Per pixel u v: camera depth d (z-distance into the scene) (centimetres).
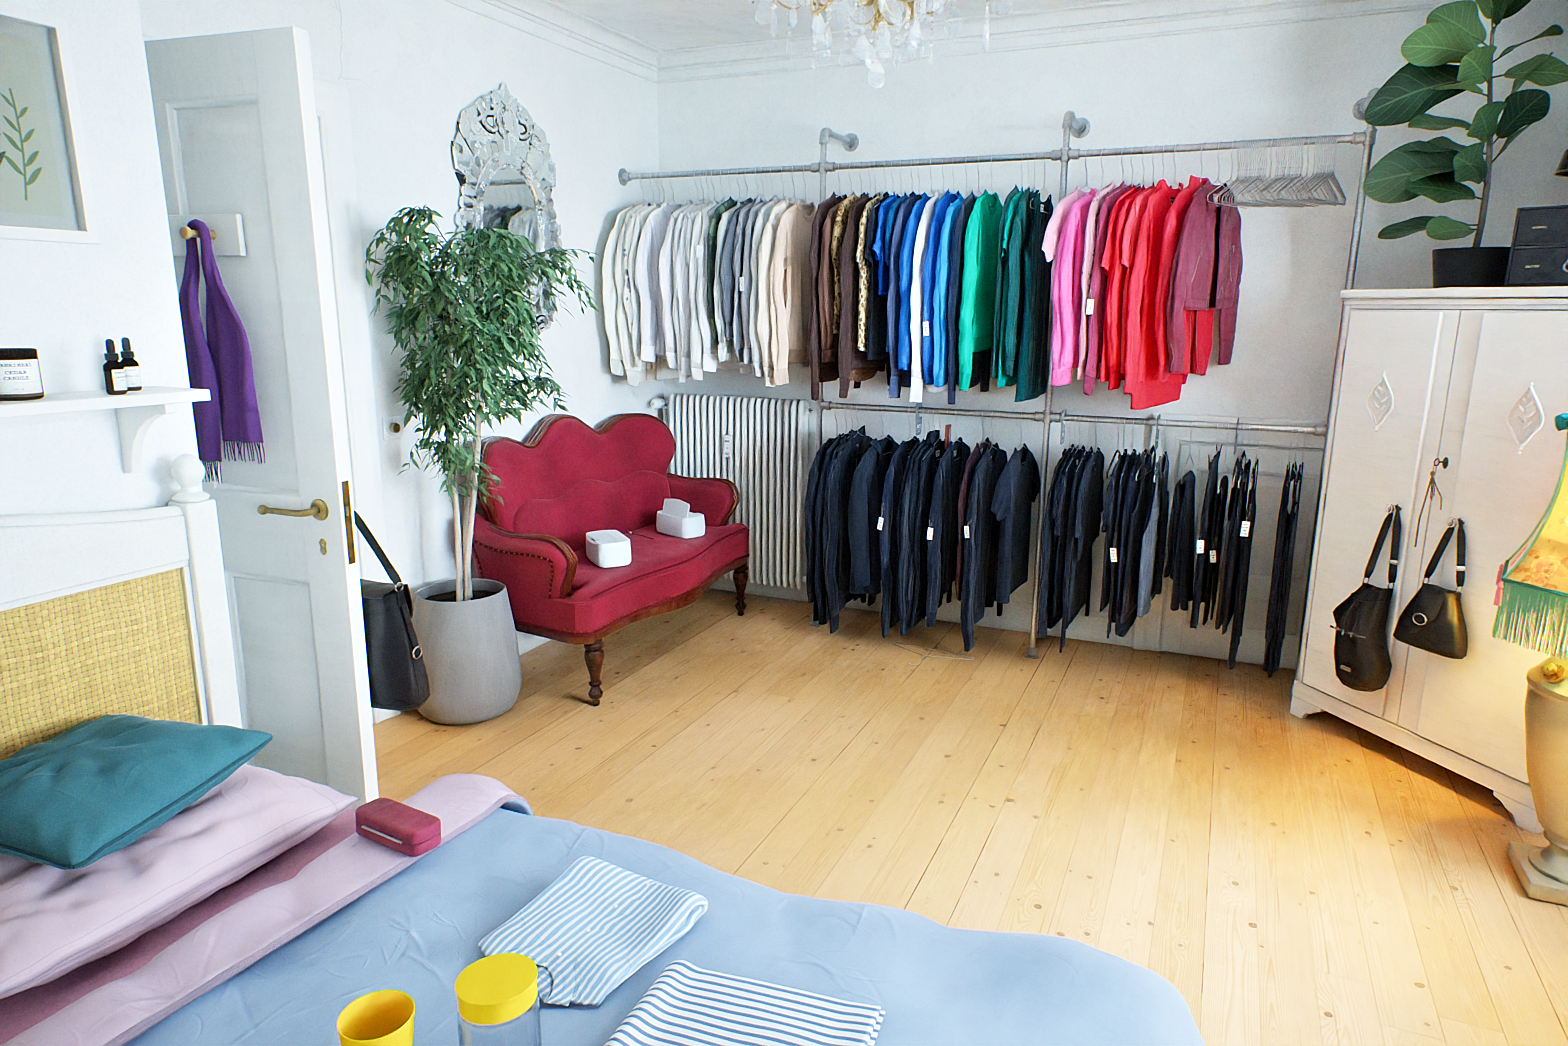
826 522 435.9
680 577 419.0
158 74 223.9
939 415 470.3
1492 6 319.4
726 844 285.1
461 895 165.5
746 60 473.5
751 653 439.8
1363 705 349.1
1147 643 448.7
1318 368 403.0
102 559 194.9
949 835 291.0
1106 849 284.6
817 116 466.2
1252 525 408.1
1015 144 433.1
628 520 463.8
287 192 217.7
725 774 327.1
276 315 227.4
